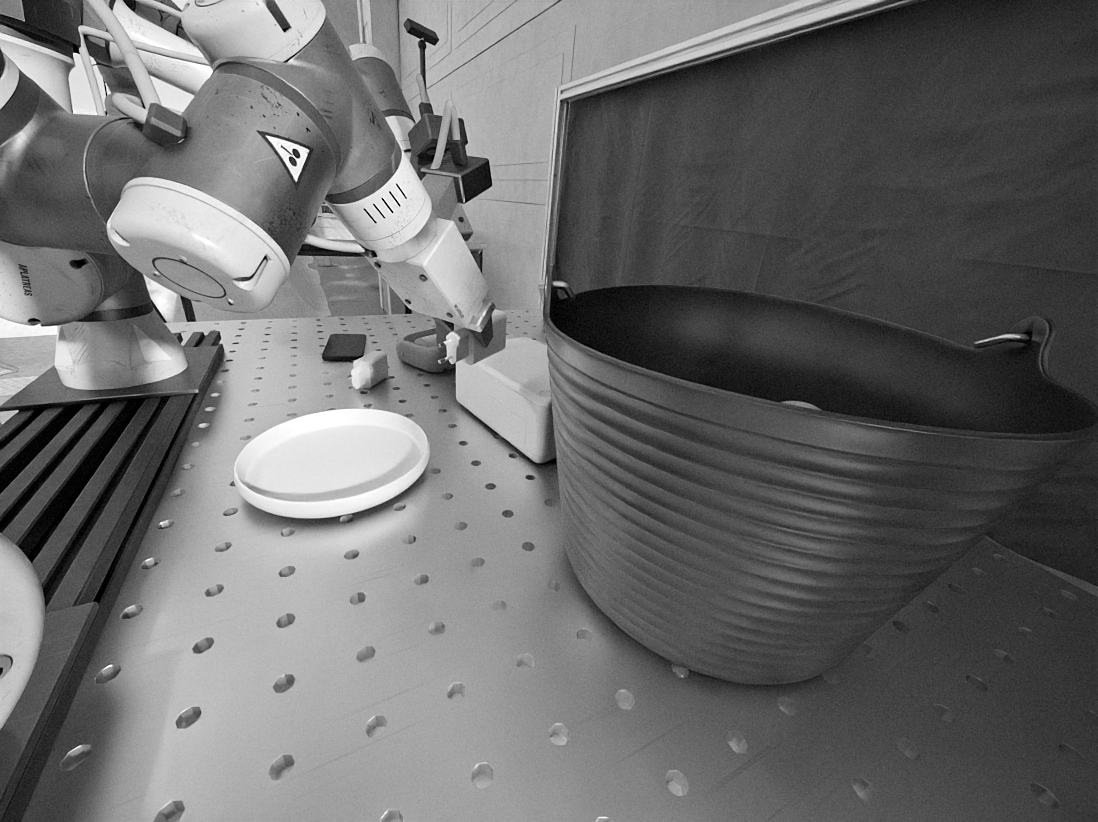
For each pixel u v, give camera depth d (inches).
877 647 13.26
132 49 7.13
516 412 20.86
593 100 39.36
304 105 8.00
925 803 9.69
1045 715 11.72
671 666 12.27
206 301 8.05
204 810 8.62
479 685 11.29
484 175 14.06
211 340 28.46
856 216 21.96
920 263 19.82
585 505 11.83
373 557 14.91
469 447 21.92
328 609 12.95
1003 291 17.29
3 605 4.16
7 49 13.25
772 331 17.79
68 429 17.70
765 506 8.13
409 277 13.45
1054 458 7.16
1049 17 15.54
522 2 53.58
